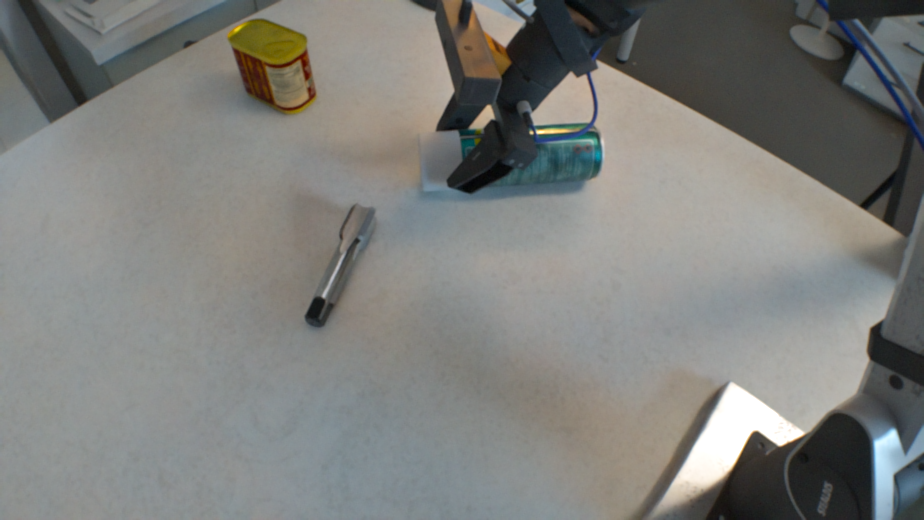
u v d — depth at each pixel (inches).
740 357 17.35
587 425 15.88
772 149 73.08
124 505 13.80
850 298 18.91
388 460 15.09
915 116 34.21
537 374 16.86
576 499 14.56
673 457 15.30
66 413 15.28
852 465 8.70
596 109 16.74
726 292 18.94
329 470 14.83
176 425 15.35
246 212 20.46
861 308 18.64
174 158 22.17
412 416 15.91
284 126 23.52
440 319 17.95
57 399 15.52
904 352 7.89
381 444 15.36
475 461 15.16
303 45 21.86
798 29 94.73
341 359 16.94
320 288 17.62
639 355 17.34
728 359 17.30
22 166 21.76
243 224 20.10
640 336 17.77
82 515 13.49
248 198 20.90
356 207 19.52
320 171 21.89
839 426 8.89
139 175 21.53
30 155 22.20
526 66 16.46
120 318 17.44
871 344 8.57
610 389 16.61
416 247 19.71
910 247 7.57
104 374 16.17
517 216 20.77
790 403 16.34
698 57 86.48
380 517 14.12
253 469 14.72
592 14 15.17
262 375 16.49
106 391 15.83
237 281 18.55
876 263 19.99
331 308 17.77
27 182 21.17
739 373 16.99
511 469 15.04
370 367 16.82
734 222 21.01
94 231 19.66
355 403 16.09
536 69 16.41
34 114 73.34
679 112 25.15
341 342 17.31
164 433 15.17
